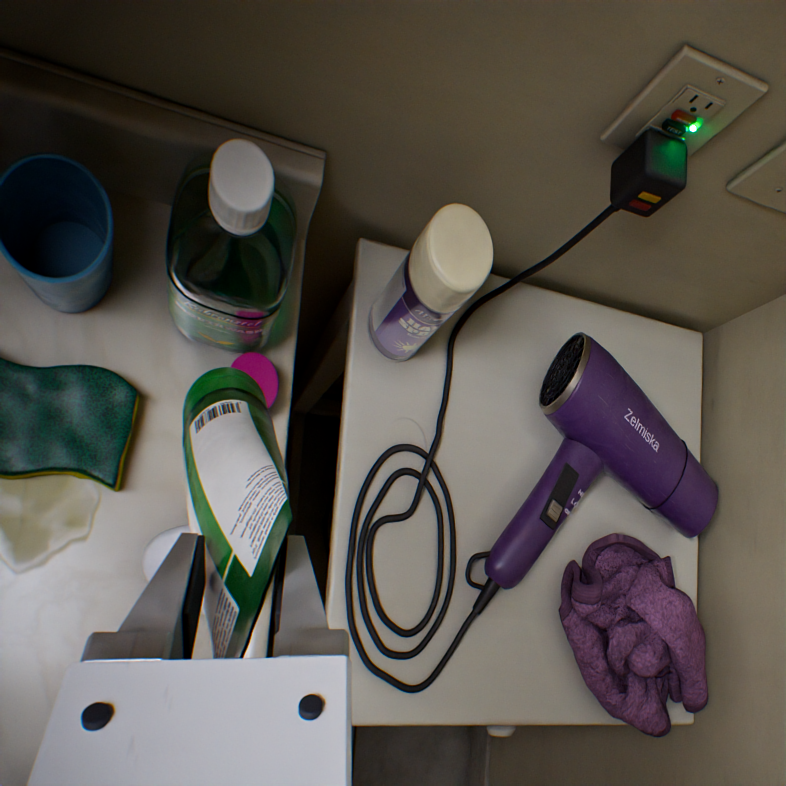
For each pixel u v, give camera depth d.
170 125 0.583
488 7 0.470
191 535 0.263
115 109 0.567
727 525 0.897
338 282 0.902
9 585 0.584
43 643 0.590
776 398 0.842
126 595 0.619
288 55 0.525
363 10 0.479
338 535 0.719
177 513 0.641
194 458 0.303
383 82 0.545
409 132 0.601
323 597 1.464
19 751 0.577
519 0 0.462
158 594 0.237
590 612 0.794
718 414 0.934
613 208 0.623
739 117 0.555
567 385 0.764
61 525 0.602
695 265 0.792
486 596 0.764
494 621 0.783
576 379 0.762
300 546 0.271
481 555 0.763
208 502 0.281
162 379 0.645
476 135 0.599
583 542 0.840
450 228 0.576
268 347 0.687
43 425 0.581
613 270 0.817
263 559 0.254
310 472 1.474
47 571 0.596
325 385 1.132
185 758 0.185
